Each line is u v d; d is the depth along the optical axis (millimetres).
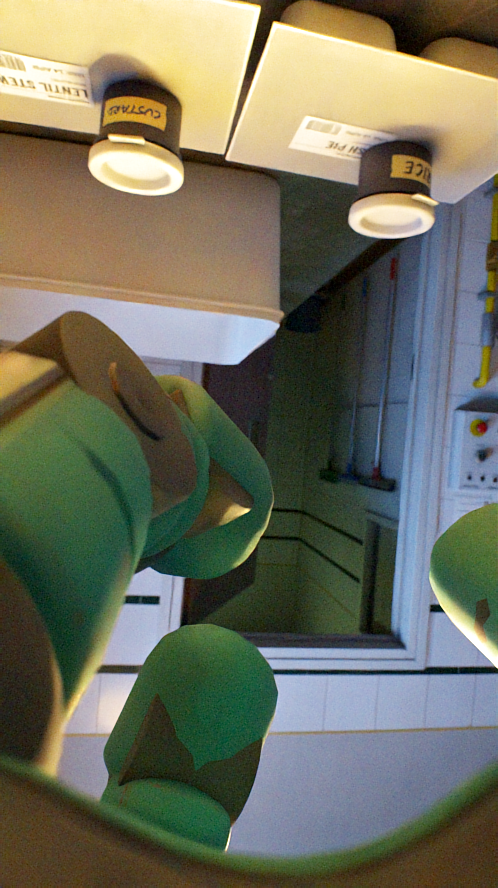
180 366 1963
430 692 2138
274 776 2030
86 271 570
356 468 3670
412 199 444
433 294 2163
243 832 2008
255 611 4815
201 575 90
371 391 3573
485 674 2183
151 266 582
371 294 3727
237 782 95
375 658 2092
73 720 1891
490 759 2196
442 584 104
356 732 2080
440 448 2137
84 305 939
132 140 390
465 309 2169
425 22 377
